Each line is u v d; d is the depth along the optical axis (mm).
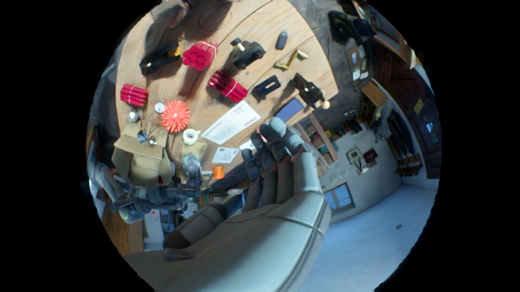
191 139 328
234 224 61
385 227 595
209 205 87
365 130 2089
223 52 178
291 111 407
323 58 232
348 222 1676
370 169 1871
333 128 2369
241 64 123
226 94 248
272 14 113
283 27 147
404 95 467
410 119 514
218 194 4953
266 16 117
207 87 244
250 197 113
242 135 474
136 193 112
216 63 196
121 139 115
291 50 208
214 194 4807
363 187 1909
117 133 549
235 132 442
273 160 133
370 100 1230
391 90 723
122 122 149
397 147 1110
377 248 384
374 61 704
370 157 1867
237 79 254
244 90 267
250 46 126
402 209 512
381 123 1442
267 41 178
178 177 534
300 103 379
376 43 359
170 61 115
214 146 480
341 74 1043
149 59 83
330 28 486
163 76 155
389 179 1414
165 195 127
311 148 83
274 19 126
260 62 227
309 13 372
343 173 2363
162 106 213
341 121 2172
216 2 55
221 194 5087
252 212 73
